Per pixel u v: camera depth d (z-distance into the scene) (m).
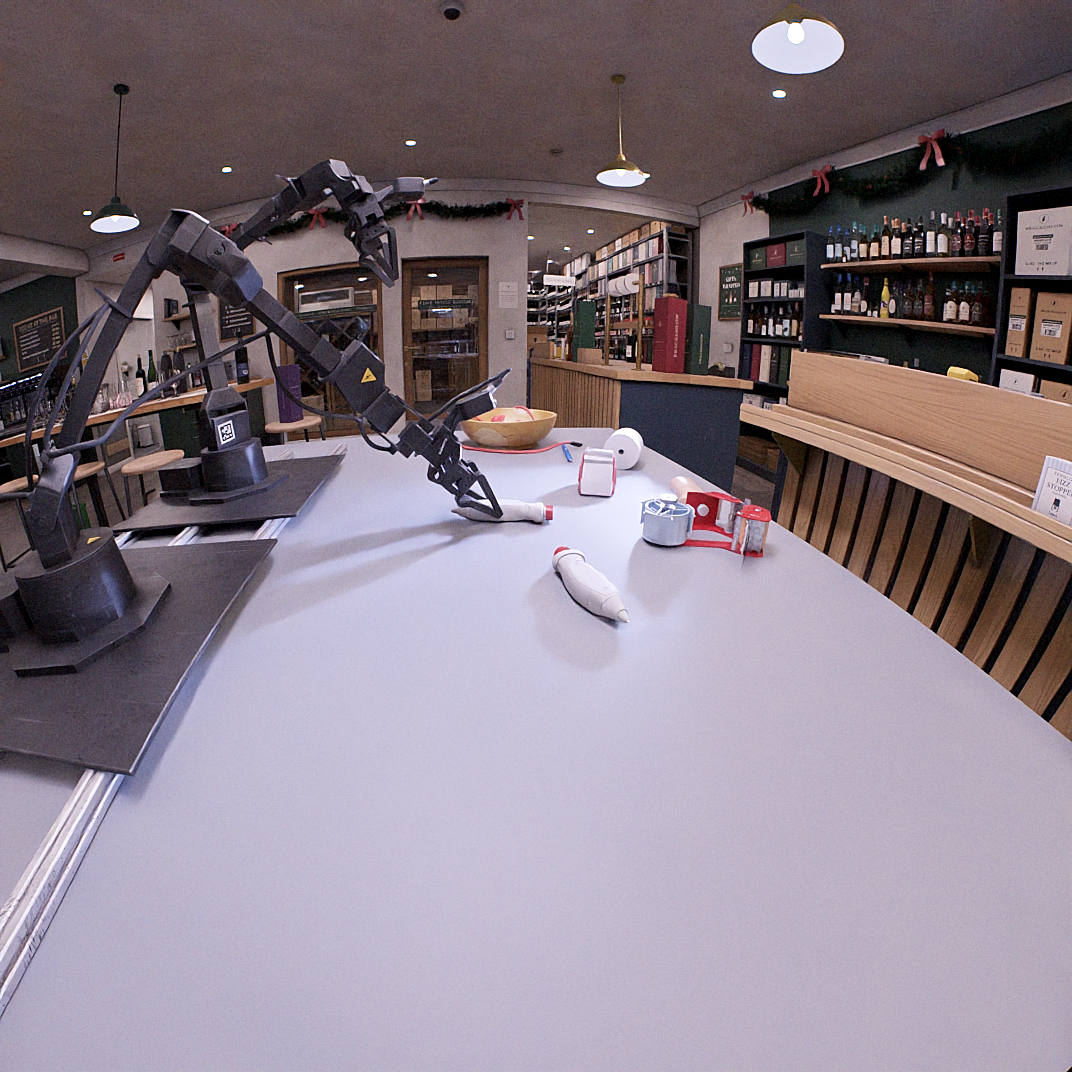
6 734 0.171
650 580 0.495
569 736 0.290
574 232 5.985
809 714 0.289
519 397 4.903
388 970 0.136
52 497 0.249
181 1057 0.073
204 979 0.108
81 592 0.279
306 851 0.192
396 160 3.097
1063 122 0.710
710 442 1.963
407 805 0.233
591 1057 0.101
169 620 0.343
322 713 0.298
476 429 1.026
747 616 0.422
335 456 0.931
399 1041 0.104
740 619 0.417
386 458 1.009
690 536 0.608
